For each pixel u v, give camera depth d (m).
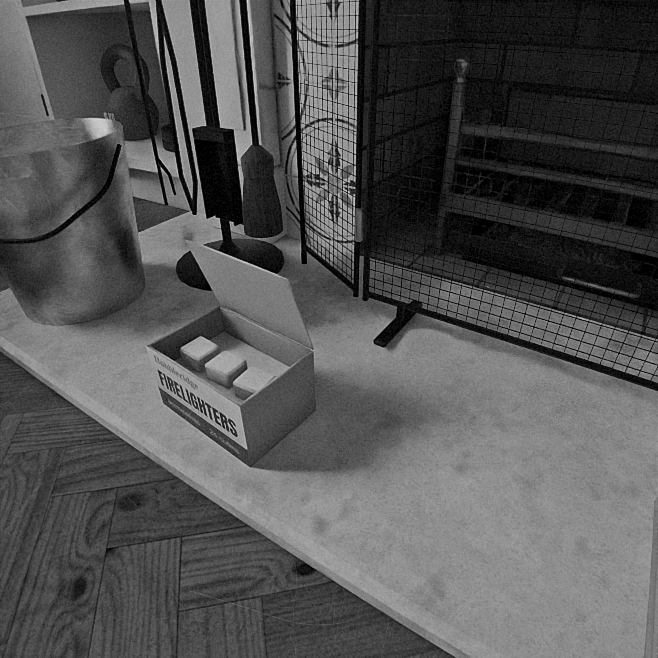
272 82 0.665
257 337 0.454
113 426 0.449
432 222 0.853
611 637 0.278
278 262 0.701
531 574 0.315
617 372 0.444
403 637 0.310
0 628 0.311
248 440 0.378
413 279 0.672
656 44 0.659
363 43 0.426
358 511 0.360
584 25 0.699
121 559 0.357
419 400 0.463
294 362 0.433
